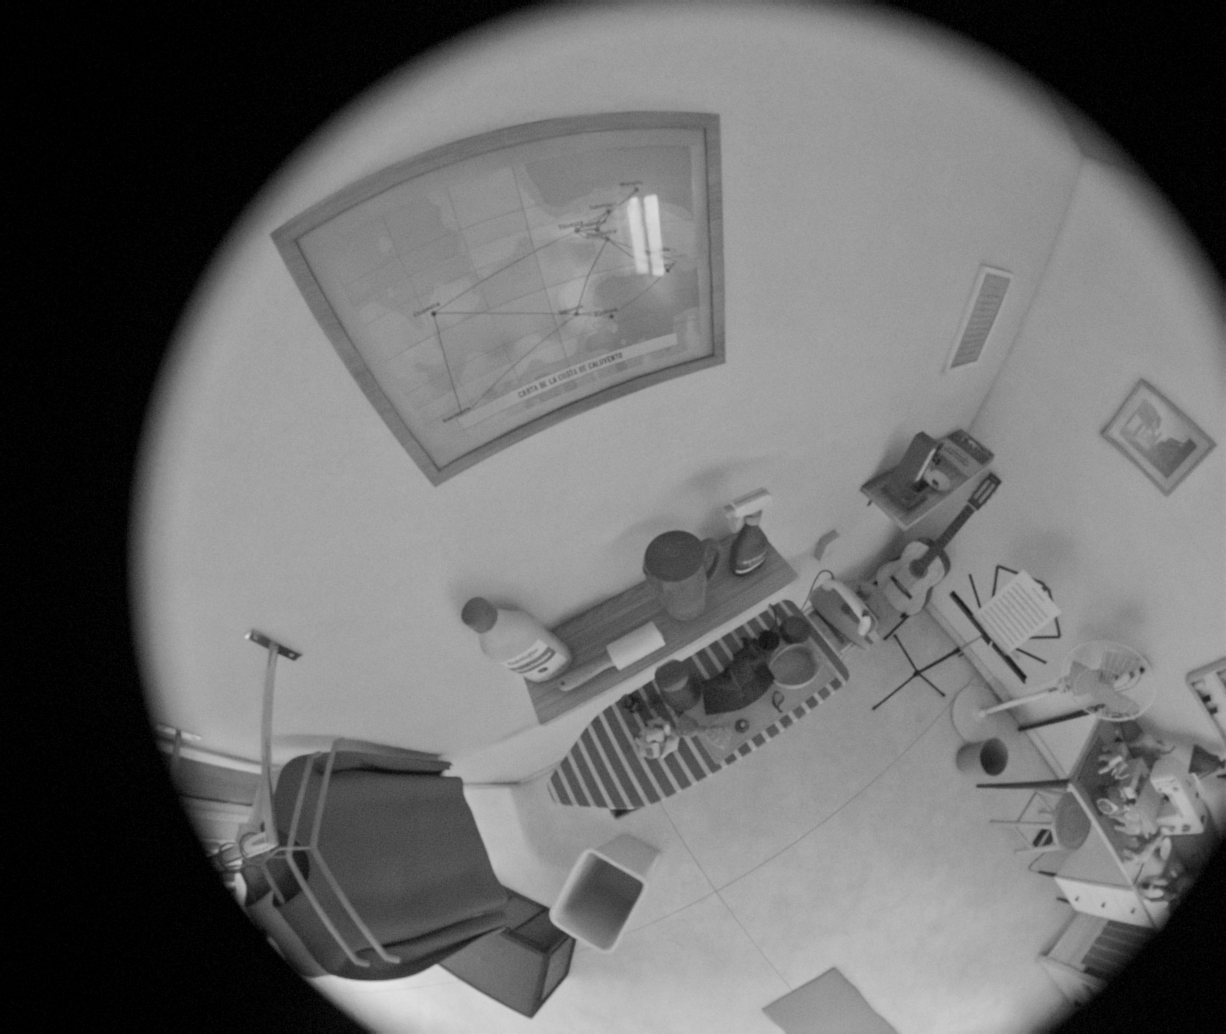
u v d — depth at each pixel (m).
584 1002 0.820
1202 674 0.474
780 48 0.114
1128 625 0.810
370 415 0.226
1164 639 0.654
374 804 0.455
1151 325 0.395
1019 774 1.354
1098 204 0.316
